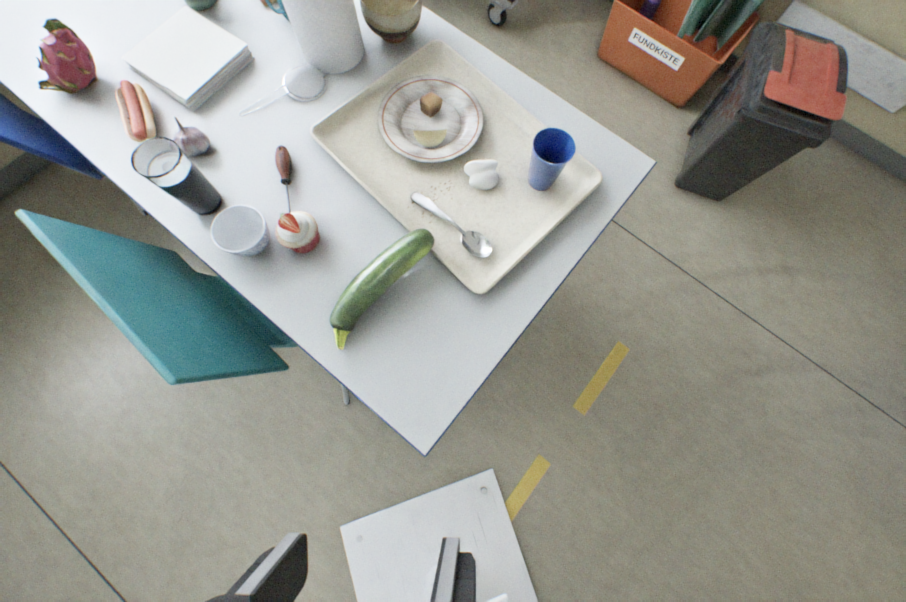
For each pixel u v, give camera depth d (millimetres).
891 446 1362
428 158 715
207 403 1296
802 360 1435
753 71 1230
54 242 573
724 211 1596
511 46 1788
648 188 1610
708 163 1433
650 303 1469
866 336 1473
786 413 1377
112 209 1473
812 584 1230
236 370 643
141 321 569
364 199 709
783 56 1169
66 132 719
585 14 1865
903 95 1464
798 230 1588
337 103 765
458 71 795
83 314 1358
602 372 1387
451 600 126
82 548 1164
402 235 693
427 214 705
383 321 648
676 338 1436
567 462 1298
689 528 1259
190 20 769
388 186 717
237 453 1258
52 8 798
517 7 1857
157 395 1295
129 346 1335
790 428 1363
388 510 1221
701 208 1595
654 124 1703
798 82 1153
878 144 1636
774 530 1269
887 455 1353
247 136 735
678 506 1276
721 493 1293
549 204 722
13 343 1319
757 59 1245
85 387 1291
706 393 1384
